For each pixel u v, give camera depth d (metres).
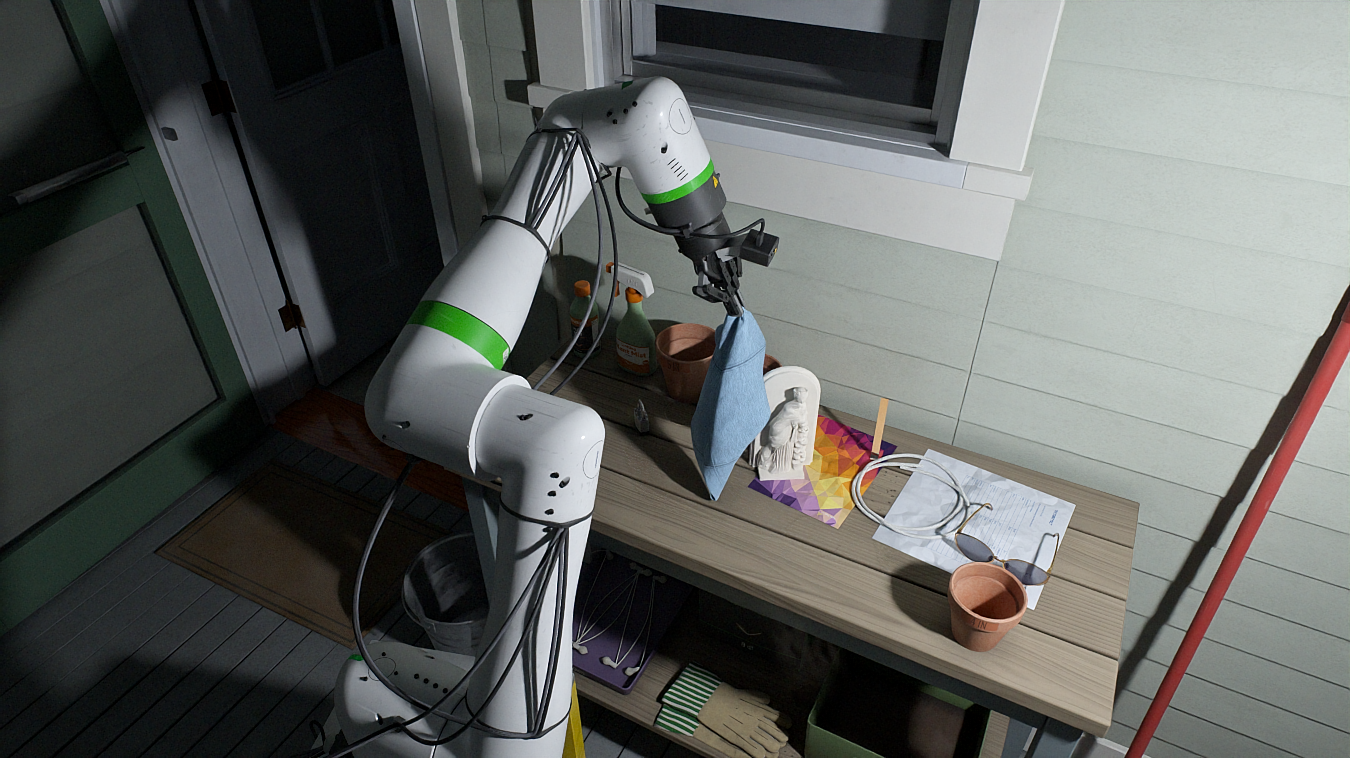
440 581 2.113
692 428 1.417
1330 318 1.150
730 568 1.304
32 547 2.164
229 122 2.500
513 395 0.931
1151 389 1.324
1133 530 1.358
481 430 0.917
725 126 1.388
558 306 1.863
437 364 0.958
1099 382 1.357
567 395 1.646
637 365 1.674
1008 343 1.398
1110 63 1.110
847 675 1.774
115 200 2.137
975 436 1.526
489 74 1.604
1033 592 1.262
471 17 1.553
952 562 1.309
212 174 2.412
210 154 2.390
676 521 1.382
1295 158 1.071
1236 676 1.535
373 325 3.080
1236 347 1.230
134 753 1.914
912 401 1.545
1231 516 1.375
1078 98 1.153
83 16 1.963
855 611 1.239
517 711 0.961
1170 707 1.651
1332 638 1.409
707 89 1.459
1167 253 1.206
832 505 1.406
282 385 2.846
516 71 1.572
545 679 0.941
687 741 1.694
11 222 1.933
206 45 2.385
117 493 2.344
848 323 1.522
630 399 1.634
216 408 2.575
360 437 2.756
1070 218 1.245
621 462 1.494
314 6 2.511
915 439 1.536
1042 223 1.267
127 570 2.332
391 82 2.840
